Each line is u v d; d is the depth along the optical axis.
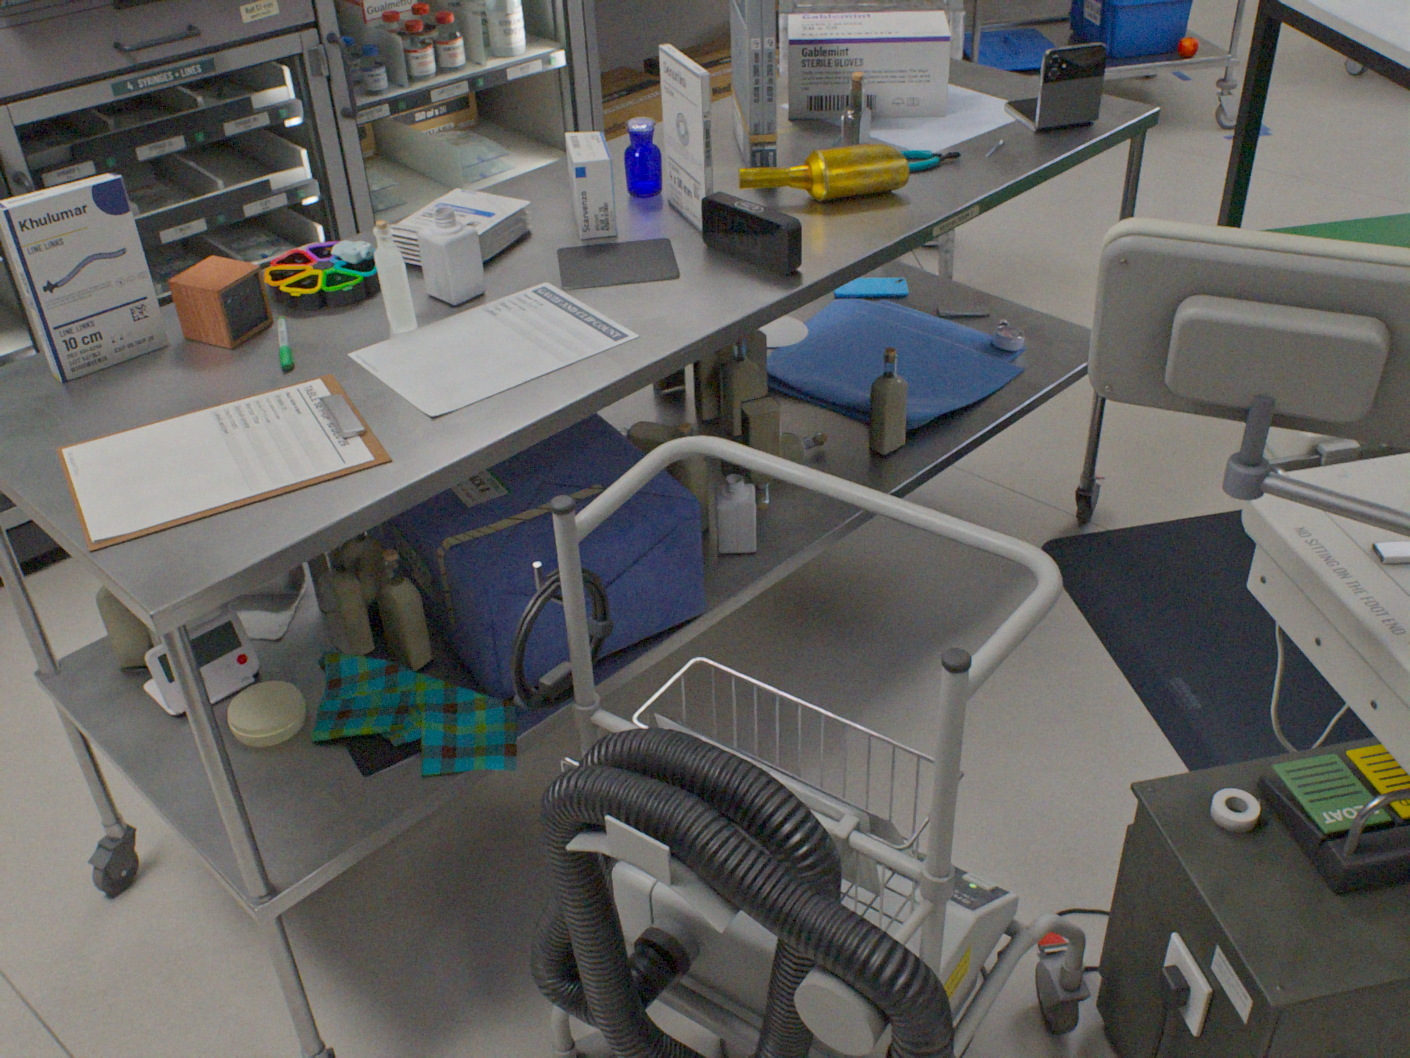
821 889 1.265
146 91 2.574
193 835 1.687
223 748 1.474
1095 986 1.961
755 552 2.110
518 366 1.696
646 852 1.233
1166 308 1.154
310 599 2.056
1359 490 1.559
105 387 1.695
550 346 1.735
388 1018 1.961
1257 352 1.123
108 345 1.725
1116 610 2.610
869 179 2.048
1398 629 1.365
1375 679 1.385
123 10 2.487
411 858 2.198
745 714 2.436
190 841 1.680
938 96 2.330
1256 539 1.552
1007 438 3.133
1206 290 1.127
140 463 1.542
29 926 2.117
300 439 1.570
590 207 1.971
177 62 2.593
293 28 2.744
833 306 2.759
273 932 1.633
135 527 1.441
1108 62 4.508
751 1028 1.589
